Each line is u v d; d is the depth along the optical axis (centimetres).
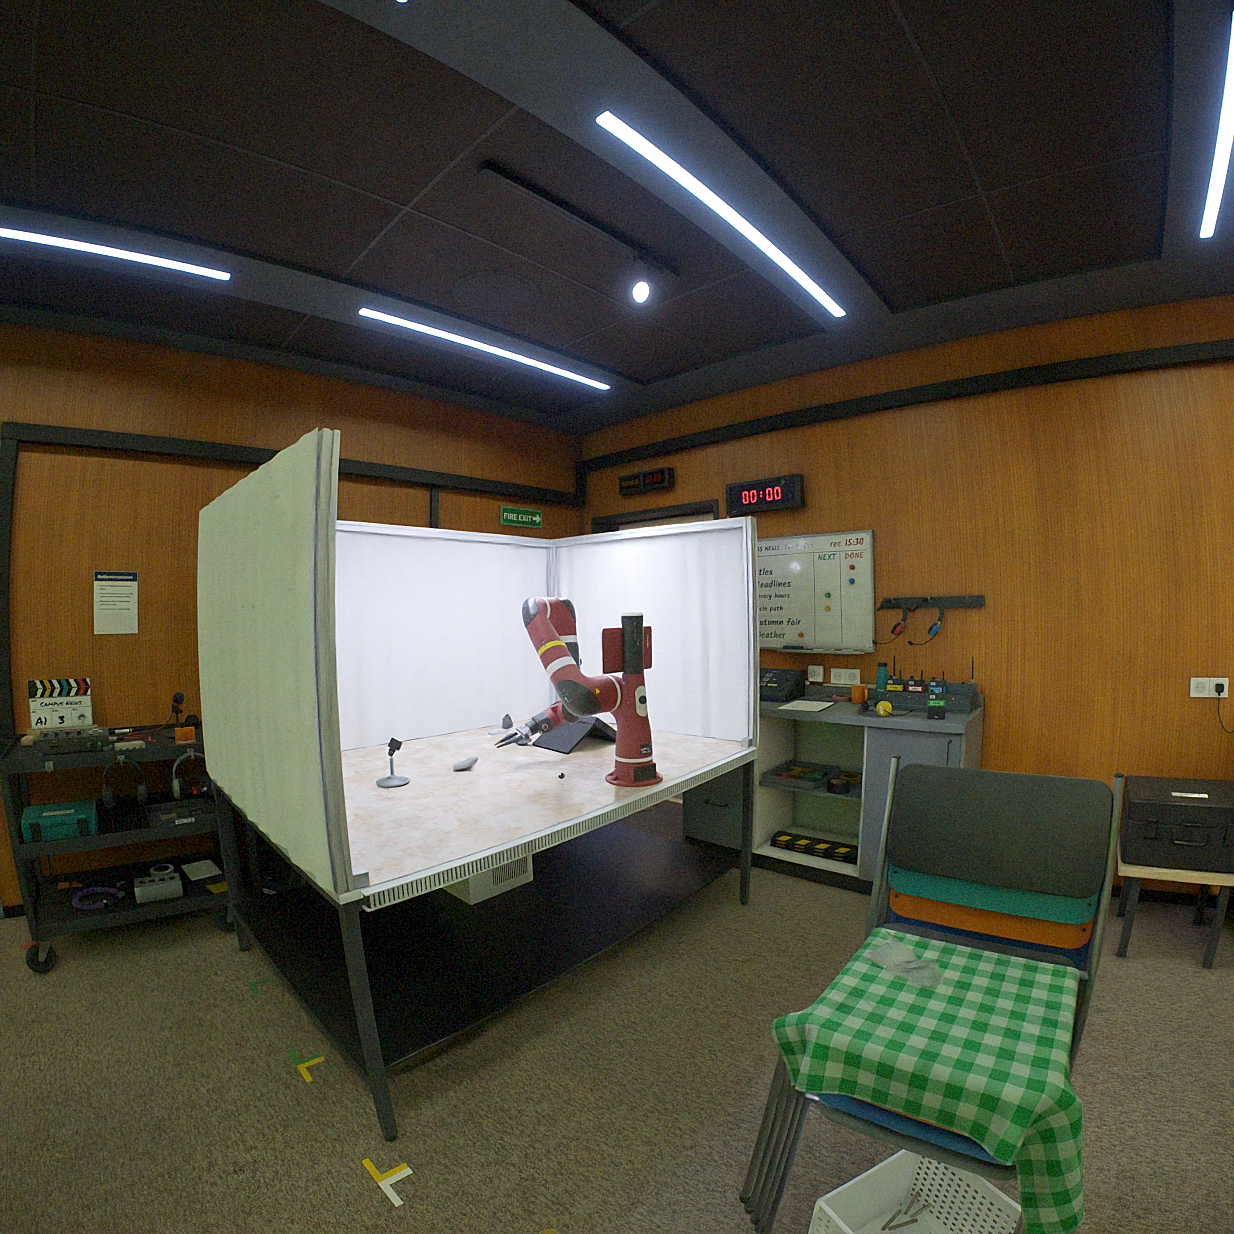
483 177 160.9
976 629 261.7
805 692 322.8
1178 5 65.9
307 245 185.9
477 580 305.0
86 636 216.6
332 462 117.6
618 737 207.4
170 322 223.1
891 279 218.1
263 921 186.0
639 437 412.2
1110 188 136.2
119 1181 79.7
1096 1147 88.6
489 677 309.7
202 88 104.6
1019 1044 64.4
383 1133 114.8
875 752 249.2
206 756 196.4
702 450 375.4
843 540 309.2
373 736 256.0
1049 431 235.2
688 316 263.4
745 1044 157.6
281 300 218.2
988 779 102.8
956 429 266.8
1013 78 104.9
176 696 216.0
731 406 359.8
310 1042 149.6
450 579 292.6
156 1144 94.5
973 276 206.9
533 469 418.6
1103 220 153.1
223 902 205.0
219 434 263.9
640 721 205.6
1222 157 103.1
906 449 285.4
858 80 117.0
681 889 229.9
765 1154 82.2
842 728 306.4
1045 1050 61.6
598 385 345.7
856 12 95.5
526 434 414.3
